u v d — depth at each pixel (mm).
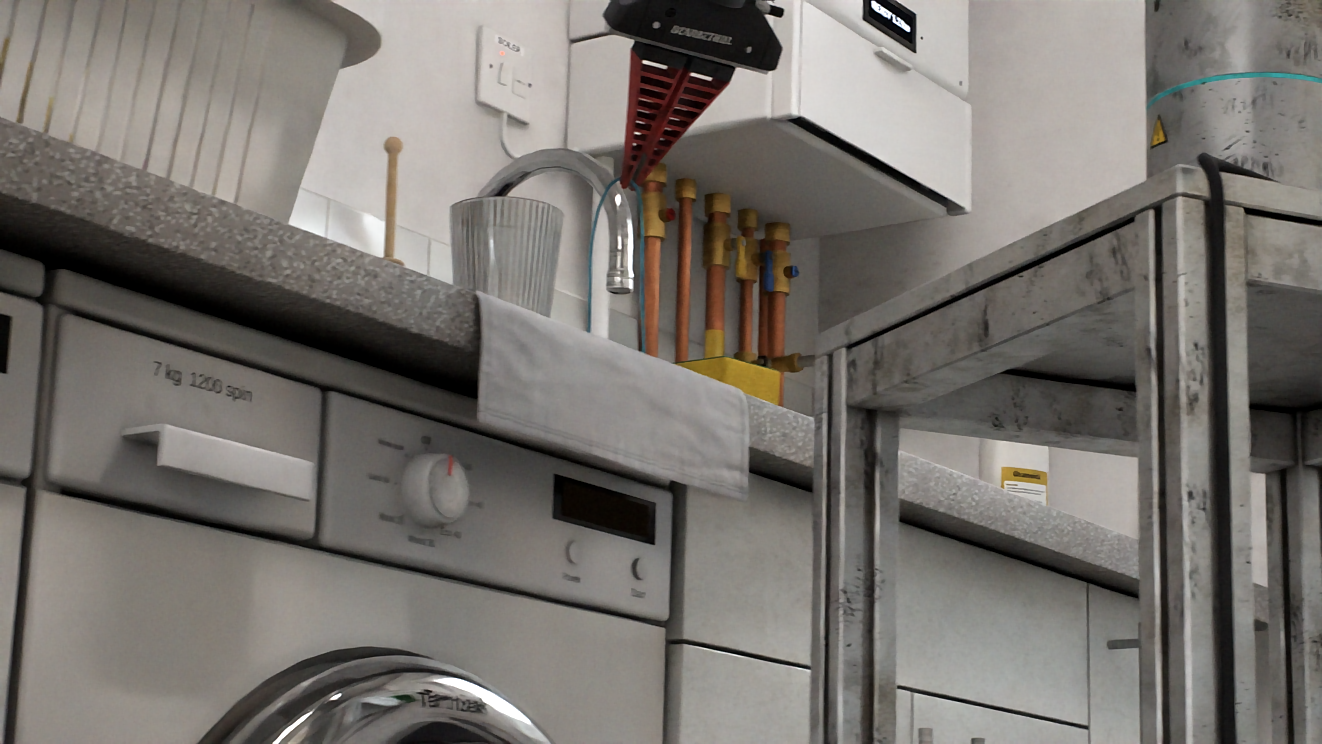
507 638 1709
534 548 1738
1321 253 1286
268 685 1521
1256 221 1270
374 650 1597
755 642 1955
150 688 1429
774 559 1991
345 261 1532
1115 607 2530
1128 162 3055
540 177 2764
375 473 1605
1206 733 1195
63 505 1389
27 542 1373
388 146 1675
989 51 3190
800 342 3201
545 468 1758
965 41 3010
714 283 2894
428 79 2615
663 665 1863
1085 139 3092
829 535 1554
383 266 1562
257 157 1602
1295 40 1481
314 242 1510
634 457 1757
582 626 1783
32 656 1360
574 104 2806
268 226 1477
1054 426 1618
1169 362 1240
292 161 1633
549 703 1741
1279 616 1700
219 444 1442
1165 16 1516
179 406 1465
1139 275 1272
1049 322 1349
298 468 1495
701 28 2033
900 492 2093
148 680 1429
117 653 1411
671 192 2915
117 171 1380
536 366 1671
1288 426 1703
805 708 2007
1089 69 3109
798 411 3162
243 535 1507
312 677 1515
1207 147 1475
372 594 1597
